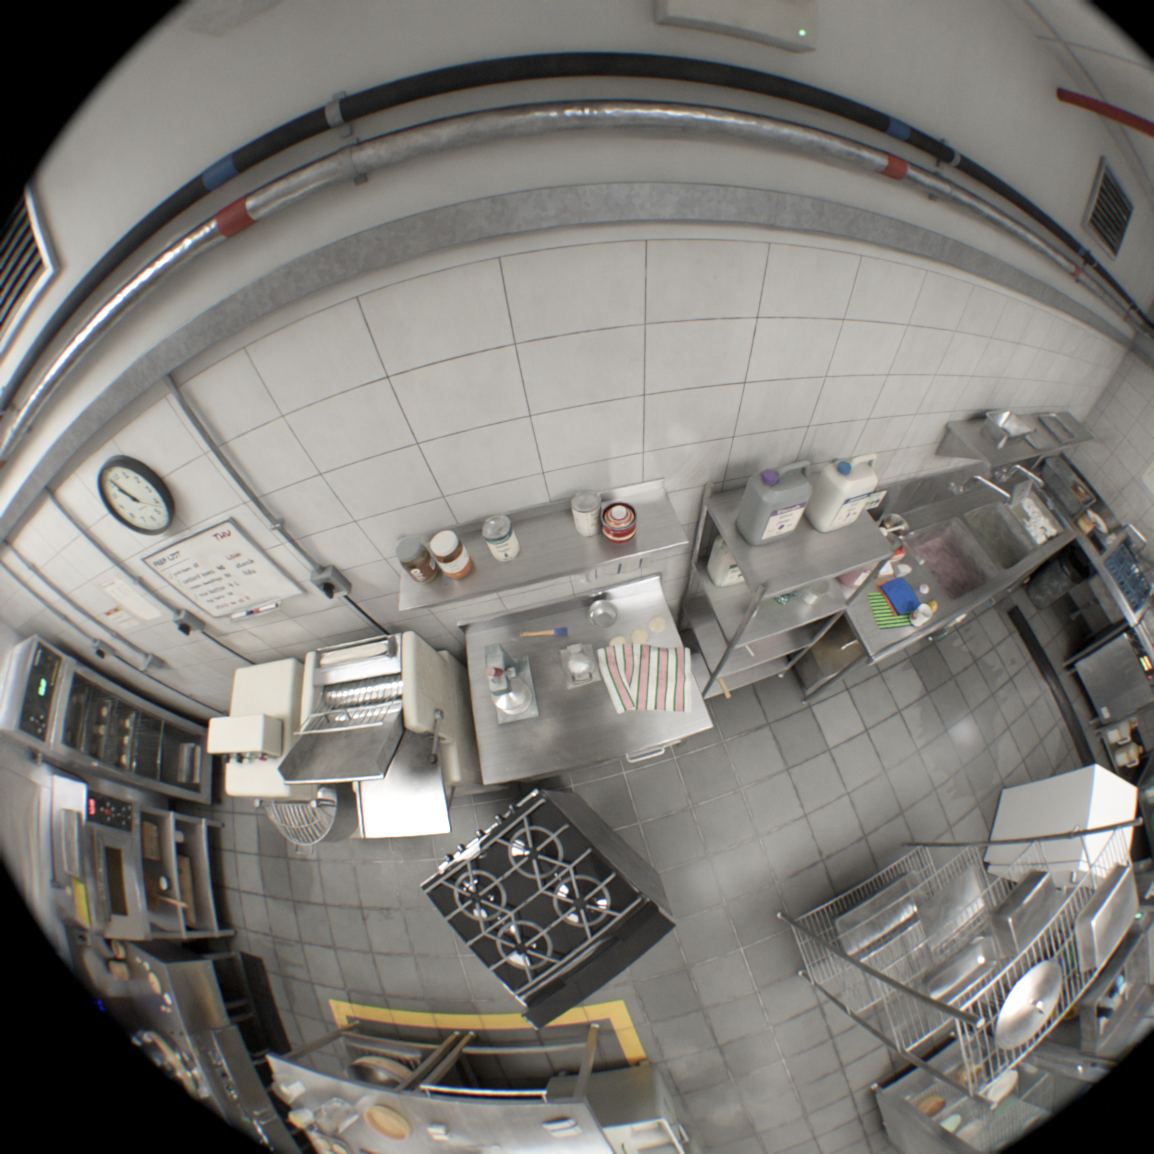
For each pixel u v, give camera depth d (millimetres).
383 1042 701
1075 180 449
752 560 1209
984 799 1664
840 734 2069
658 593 1778
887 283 845
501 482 1081
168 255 256
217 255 352
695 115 426
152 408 464
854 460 1092
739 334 908
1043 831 1100
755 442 1247
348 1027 728
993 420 1314
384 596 1309
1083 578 1984
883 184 601
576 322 781
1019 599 2556
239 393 583
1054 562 2265
